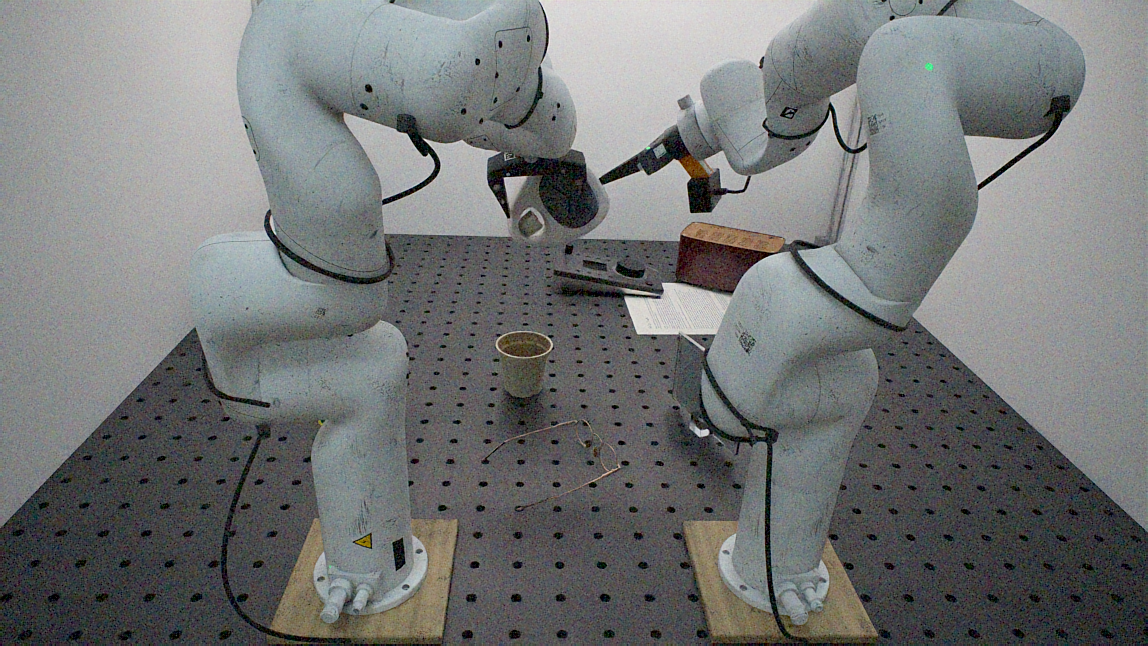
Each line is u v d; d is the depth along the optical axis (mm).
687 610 803
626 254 1820
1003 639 784
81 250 1021
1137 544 929
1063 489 1026
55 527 880
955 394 1255
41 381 943
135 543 861
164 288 1255
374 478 711
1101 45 1044
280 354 646
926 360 1365
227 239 581
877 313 595
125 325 1136
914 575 864
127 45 1126
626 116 1777
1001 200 1260
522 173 1026
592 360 1314
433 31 486
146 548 855
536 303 1530
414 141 519
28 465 921
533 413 1148
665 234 1917
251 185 1634
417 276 1637
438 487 976
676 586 834
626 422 1136
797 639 710
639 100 1761
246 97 498
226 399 628
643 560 869
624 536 905
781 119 765
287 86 503
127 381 1145
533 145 845
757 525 775
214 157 1441
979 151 1325
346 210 534
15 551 842
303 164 509
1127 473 984
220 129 1466
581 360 1312
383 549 753
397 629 749
